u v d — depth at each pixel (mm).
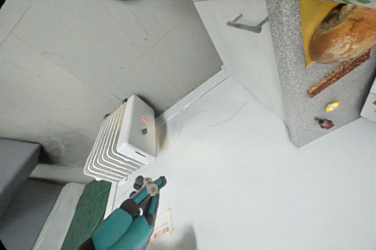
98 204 1411
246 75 716
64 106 1107
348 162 477
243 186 611
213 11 584
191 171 808
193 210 674
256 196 563
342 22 218
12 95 981
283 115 598
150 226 113
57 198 1618
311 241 428
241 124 798
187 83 1231
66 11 780
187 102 1220
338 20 222
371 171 441
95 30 856
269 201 532
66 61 923
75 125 1235
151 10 855
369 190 423
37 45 844
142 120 962
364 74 363
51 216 1442
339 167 482
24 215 1355
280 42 268
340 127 541
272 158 609
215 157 772
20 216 1332
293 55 278
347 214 420
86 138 1352
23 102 1024
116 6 810
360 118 525
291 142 603
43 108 1081
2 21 746
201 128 960
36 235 1347
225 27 573
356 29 215
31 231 1336
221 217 591
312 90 342
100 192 1474
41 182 1576
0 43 801
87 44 890
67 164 1513
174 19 911
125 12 834
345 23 216
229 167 695
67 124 1212
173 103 1328
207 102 1084
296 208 482
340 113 461
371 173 438
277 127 673
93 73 1003
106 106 1189
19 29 785
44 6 752
